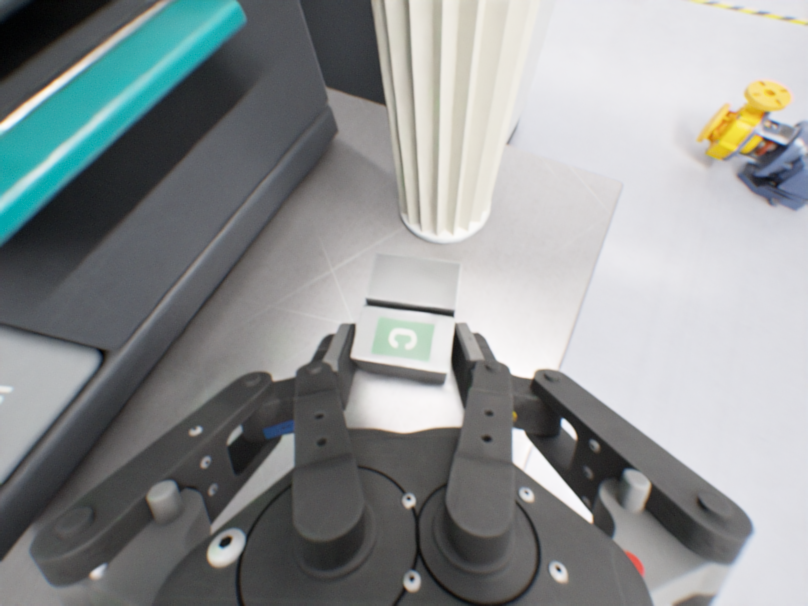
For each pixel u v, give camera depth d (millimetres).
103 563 58
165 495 65
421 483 69
